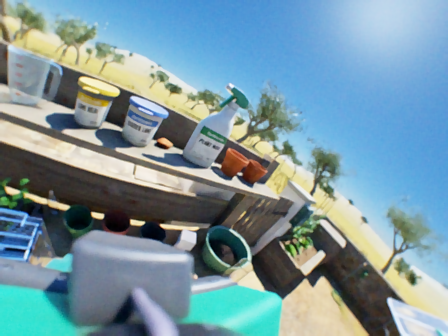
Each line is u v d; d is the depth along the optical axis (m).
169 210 0.658
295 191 1.674
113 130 0.320
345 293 1.987
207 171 0.459
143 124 0.300
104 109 0.256
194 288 0.053
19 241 0.118
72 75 0.224
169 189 0.603
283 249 1.693
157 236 0.503
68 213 0.296
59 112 0.213
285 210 1.631
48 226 0.253
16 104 0.120
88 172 0.395
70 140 0.201
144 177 0.665
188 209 0.705
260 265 1.852
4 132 0.217
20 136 0.275
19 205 0.190
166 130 0.451
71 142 0.204
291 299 1.460
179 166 0.378
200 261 0.553
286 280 1.488
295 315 1.214
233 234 0.692
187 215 0.728
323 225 2.477
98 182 0.432
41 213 0.255
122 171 0.602
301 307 1.366
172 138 0.476
